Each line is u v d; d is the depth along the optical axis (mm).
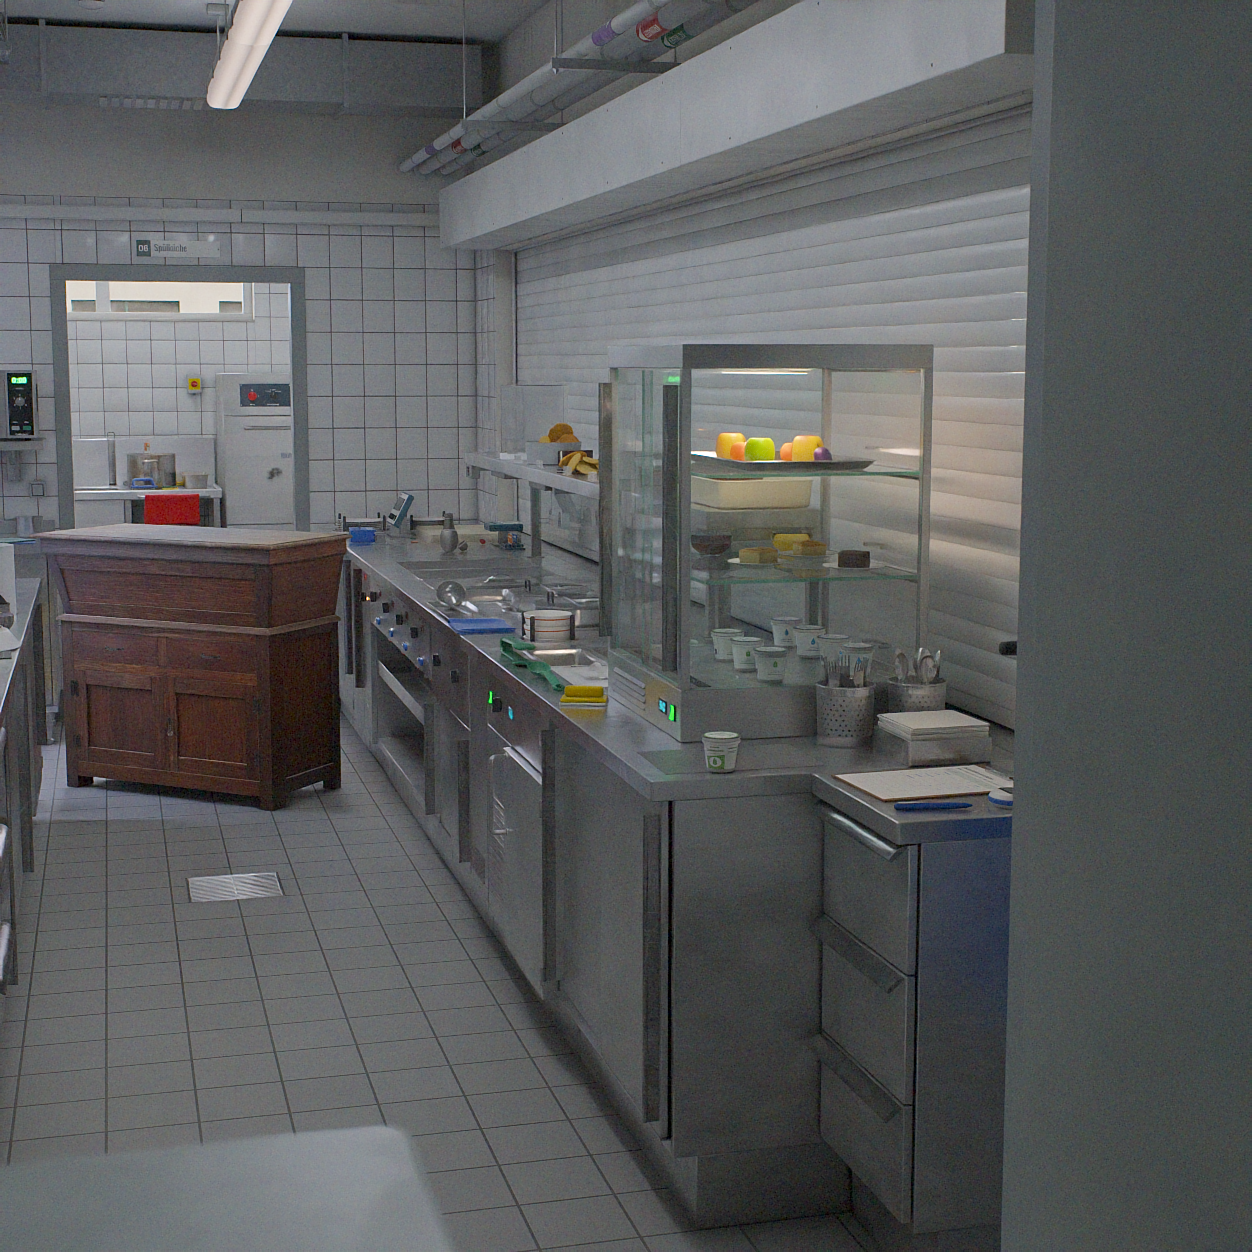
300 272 9059
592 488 5634
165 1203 411
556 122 7518
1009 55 3290
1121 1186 1639
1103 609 1625
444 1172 4001
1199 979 1524
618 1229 3738
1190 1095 1542
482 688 5356
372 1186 419
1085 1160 1690
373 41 8290
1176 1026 1555
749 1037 3713
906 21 3659
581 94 6481
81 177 8759
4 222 8699
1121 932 1622
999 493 4086
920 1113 3358
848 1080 3527
